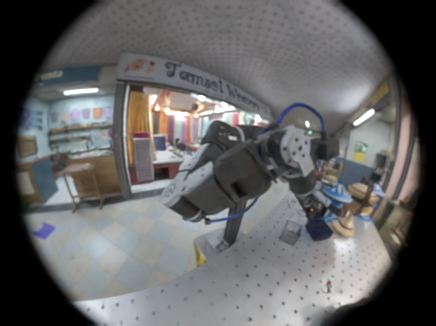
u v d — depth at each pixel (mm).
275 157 159
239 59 1166
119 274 400
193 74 1488
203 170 164
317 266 193
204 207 161
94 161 1137
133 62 842
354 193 263
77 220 612
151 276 518
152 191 1897
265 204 1844
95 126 2056
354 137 1540
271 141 157
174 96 3188
